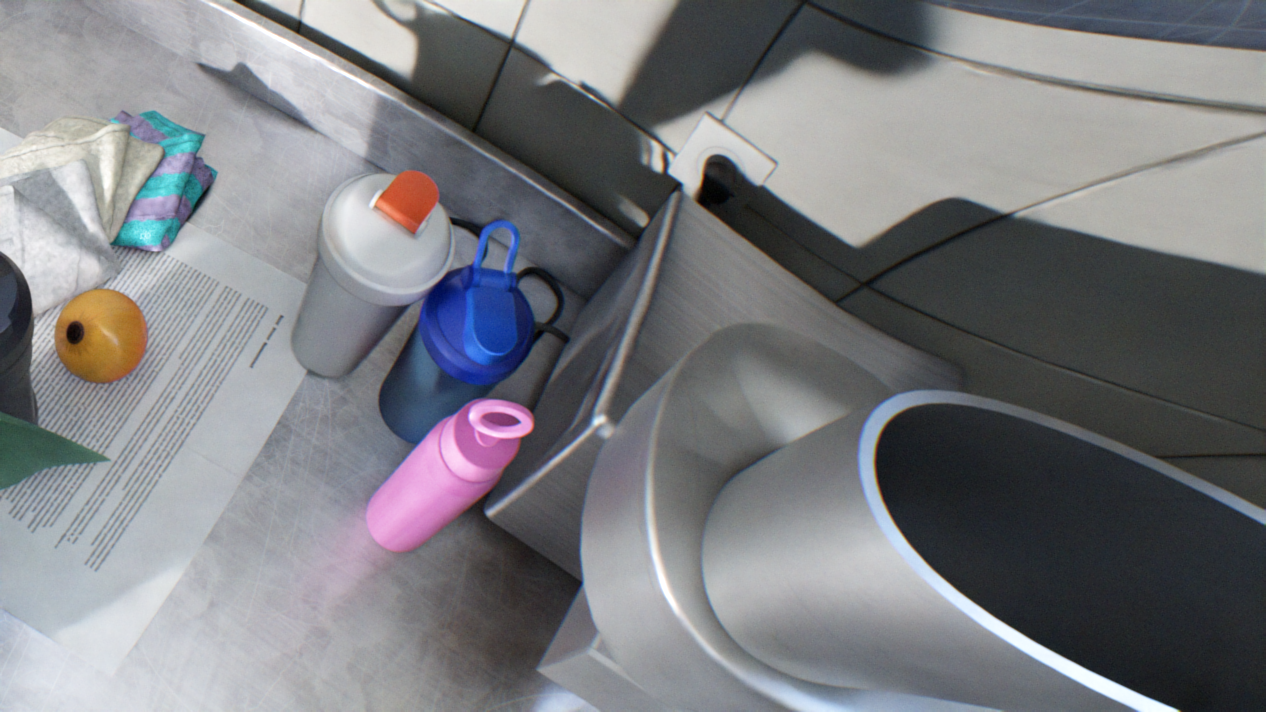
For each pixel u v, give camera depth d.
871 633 0.271
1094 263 0.452
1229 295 0.436
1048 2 0.236
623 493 0.419
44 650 0.669
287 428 0.753
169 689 0.643
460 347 0.600
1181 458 0.506
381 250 0.606
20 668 0.662
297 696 0.628
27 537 0.720
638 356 0.510
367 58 0.848
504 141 0.789
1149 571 0.274
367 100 0.836
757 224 0.601
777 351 0.418
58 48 1.008
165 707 0.636
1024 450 0.284
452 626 0.641
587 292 0.779
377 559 0.682
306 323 0.730
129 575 0.696
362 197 0.621
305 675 0.637
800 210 0.557
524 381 0.751
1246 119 0.387
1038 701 0.247
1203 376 0.467
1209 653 0.263
